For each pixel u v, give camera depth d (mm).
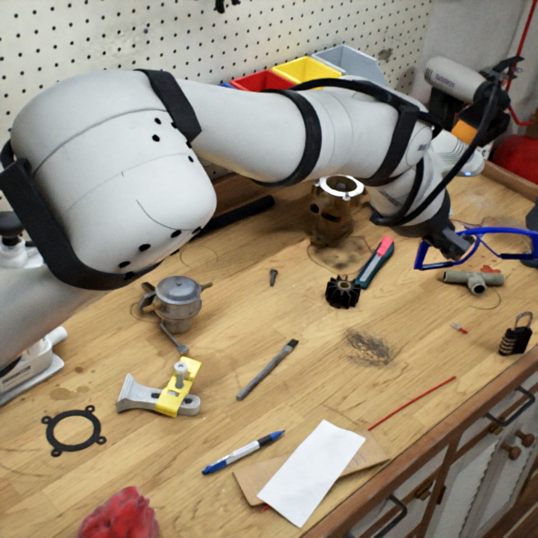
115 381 1188
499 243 1567
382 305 1386
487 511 1873
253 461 1101
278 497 1051
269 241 1497
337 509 1057
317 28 1466
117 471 1068
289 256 1467
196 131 487
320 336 1308
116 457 1085
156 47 1224
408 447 1151
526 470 1928
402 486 1284
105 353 1231
